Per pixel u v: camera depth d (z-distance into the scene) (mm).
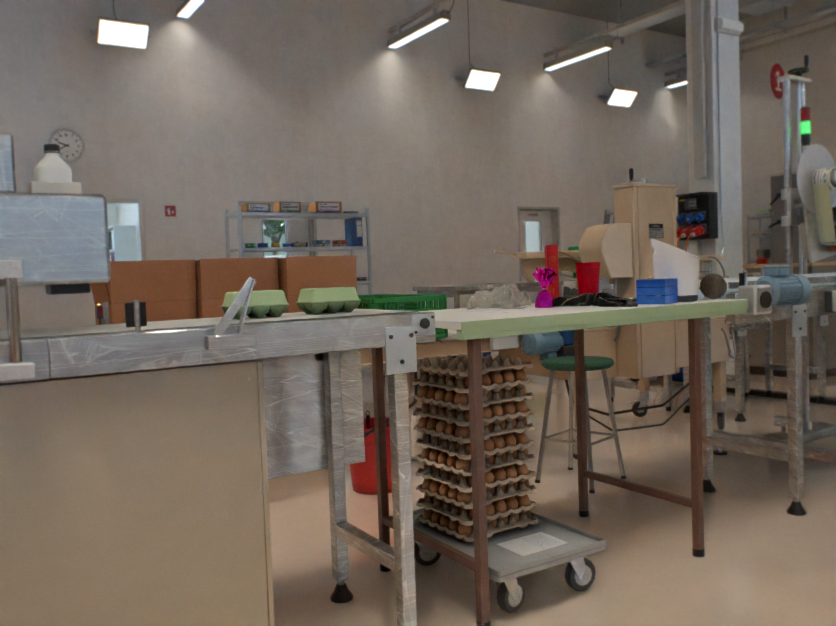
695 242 6249
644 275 3869
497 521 2430
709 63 6097
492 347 3624
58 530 1578
